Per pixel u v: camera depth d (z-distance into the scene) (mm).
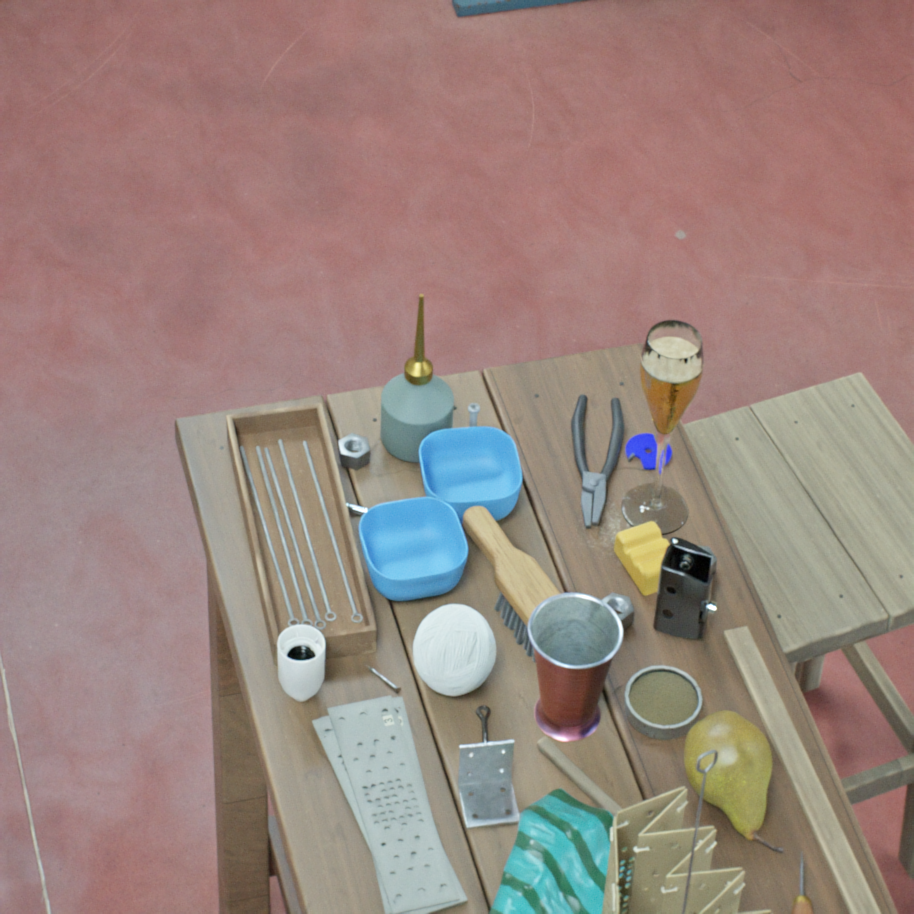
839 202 4331
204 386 3969
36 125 4391
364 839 2400
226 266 4159
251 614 2583
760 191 4341
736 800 2395
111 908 3306
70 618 3640
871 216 4309
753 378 4028
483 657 2482
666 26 4651
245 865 3135
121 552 3729
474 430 2708
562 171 4355
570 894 2346
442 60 4553
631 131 4437
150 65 4515
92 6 4630
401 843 2388
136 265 4153
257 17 4622
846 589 3030
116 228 4214
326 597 2589
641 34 4631
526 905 2317
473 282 4155
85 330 4045
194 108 4436
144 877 3342
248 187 4296
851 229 4284
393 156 4365
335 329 4067
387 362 4021
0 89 4456
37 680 3560
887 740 3544
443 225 4248
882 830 3437
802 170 4385
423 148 4383
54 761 3466
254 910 3194
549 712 2479
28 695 3541
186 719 3525
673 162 4384
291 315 4086
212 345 4032
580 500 2708
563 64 4559
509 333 4076
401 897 2349
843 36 4656
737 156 4403
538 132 4424
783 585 3031
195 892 3330
